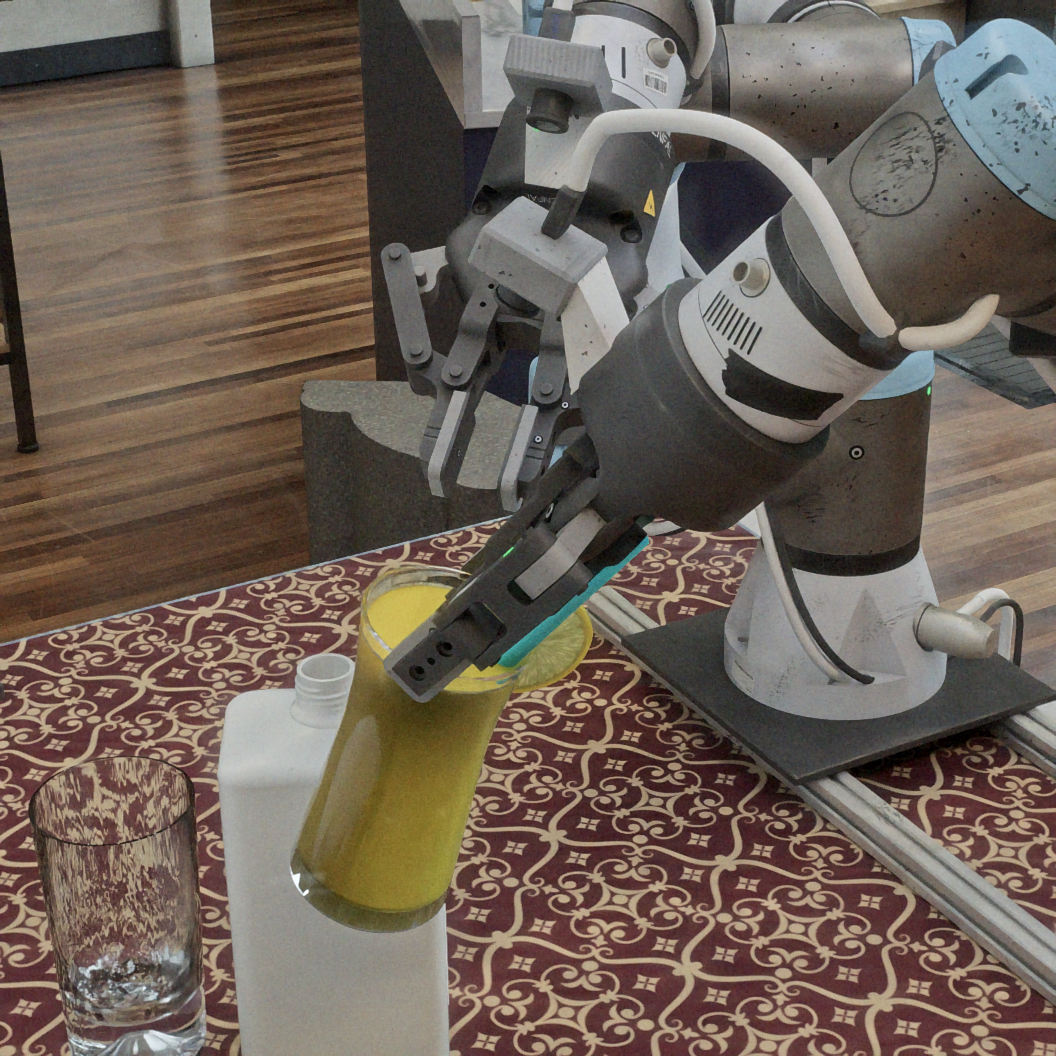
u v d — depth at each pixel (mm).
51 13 5856
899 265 677
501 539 766
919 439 1217
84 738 1296
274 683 1350
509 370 2554
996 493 3573
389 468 2302
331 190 5040
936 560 3366
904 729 1242
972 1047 1040
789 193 2525
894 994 1076
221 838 1202
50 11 5853
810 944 1112
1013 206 659
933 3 5103
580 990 1081
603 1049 1042
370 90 3481
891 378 1186
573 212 746
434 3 2578
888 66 1032
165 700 1333
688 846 1189
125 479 3664
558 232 746
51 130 5496
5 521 3529
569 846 1191
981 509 3521
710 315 715
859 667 1256
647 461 728
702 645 1331
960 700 1270
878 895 1148
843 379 707
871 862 1174
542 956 1106
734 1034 1051
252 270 4568
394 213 3270
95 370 4092
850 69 1031
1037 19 5005
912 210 668
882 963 1097
